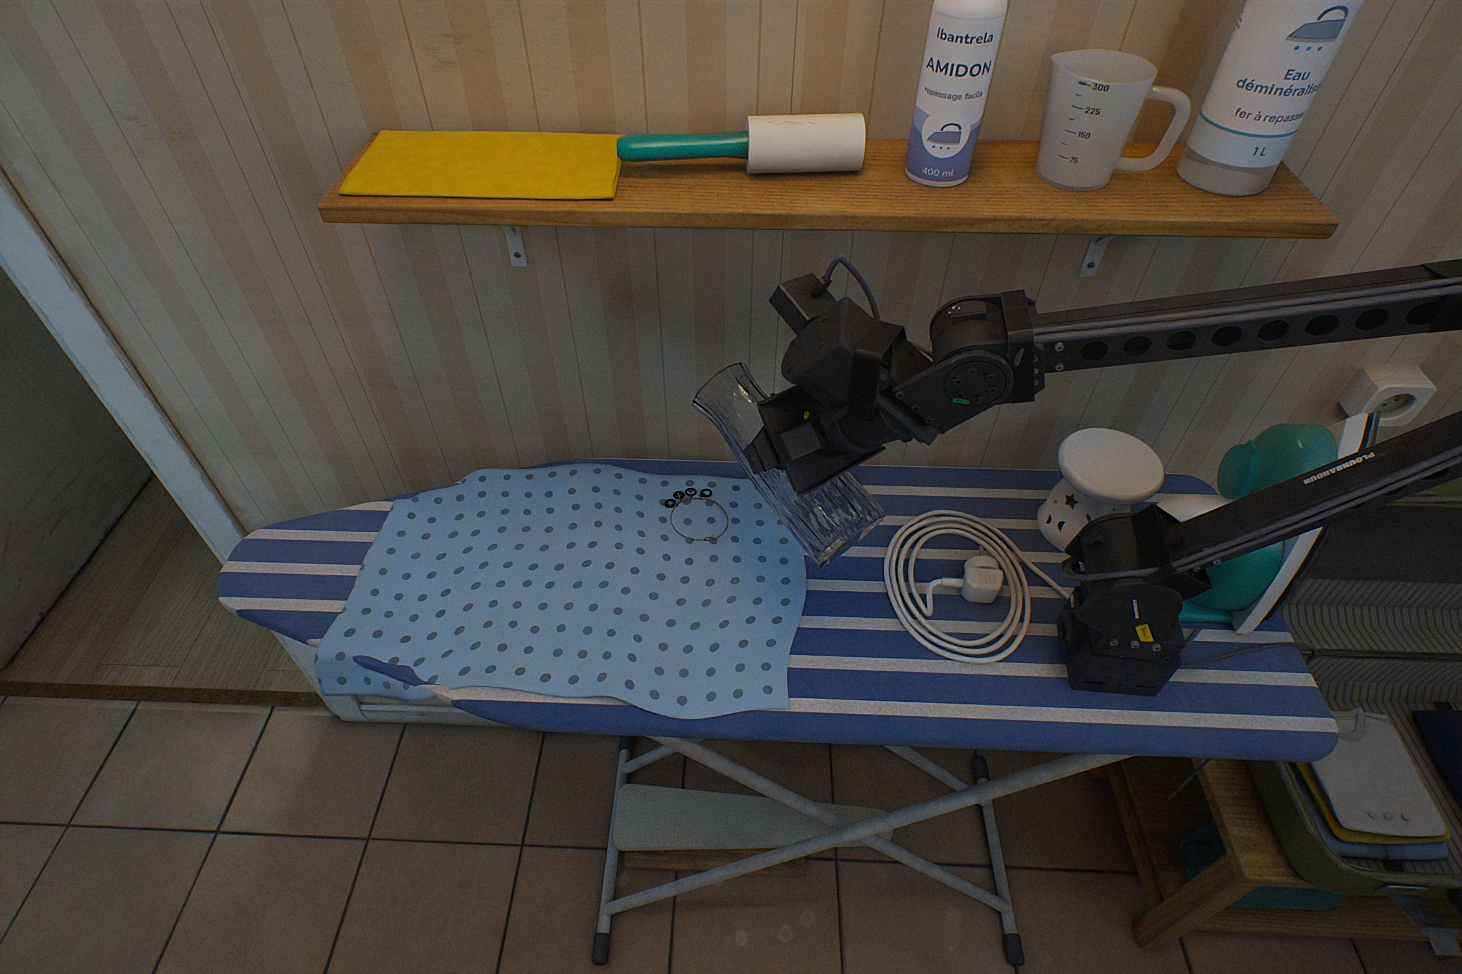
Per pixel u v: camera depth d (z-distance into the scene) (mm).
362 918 1491
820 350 605
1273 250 863
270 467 1185
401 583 937
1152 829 1488
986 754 1698
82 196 877
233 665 1854
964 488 1035
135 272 946
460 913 1496
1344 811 1106
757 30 728
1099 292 910
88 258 935
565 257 907
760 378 1022
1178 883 1425
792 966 1434
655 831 1469
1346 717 1211
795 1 709
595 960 1421
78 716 1770
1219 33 714
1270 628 890
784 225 701
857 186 723
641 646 876
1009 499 1021
